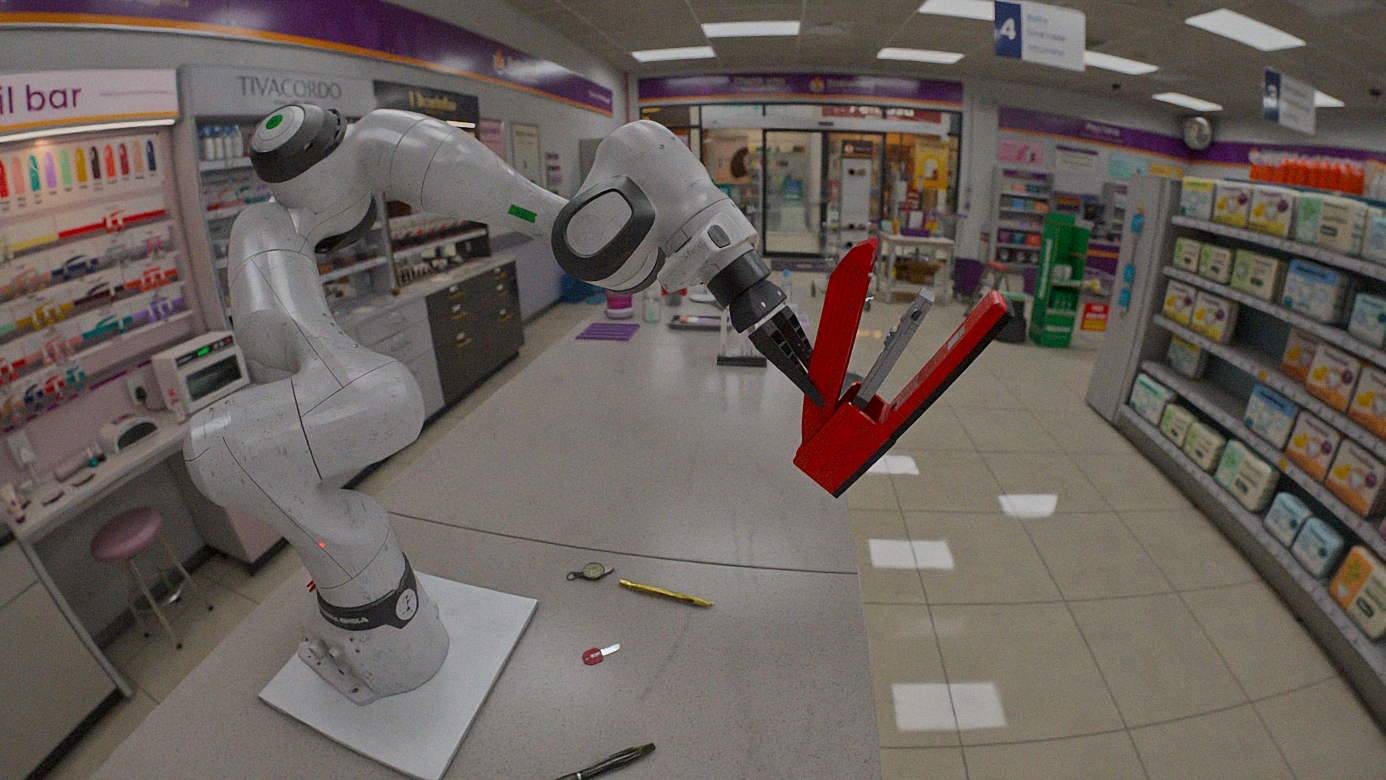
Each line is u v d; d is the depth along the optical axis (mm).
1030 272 6201
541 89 5119
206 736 401
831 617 637
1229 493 1685
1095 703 1159
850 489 2437
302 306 454
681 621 648
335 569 449
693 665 579
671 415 1227
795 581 707
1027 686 1289
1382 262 856
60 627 883
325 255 2580
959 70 6690
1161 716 1031
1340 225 1048
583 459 1049
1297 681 893
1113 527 1913
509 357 4263
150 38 1313
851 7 4444
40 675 769
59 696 812
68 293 1182
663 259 617
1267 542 1363
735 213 488
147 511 1395
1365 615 777
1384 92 1874
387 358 487
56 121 953
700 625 640
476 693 523
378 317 2587
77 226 1184
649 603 680
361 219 598
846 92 7537
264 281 440
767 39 5972
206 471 350
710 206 477
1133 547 1765
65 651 880
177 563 1459
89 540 1249
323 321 465
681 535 818
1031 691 1268
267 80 1821
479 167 540
